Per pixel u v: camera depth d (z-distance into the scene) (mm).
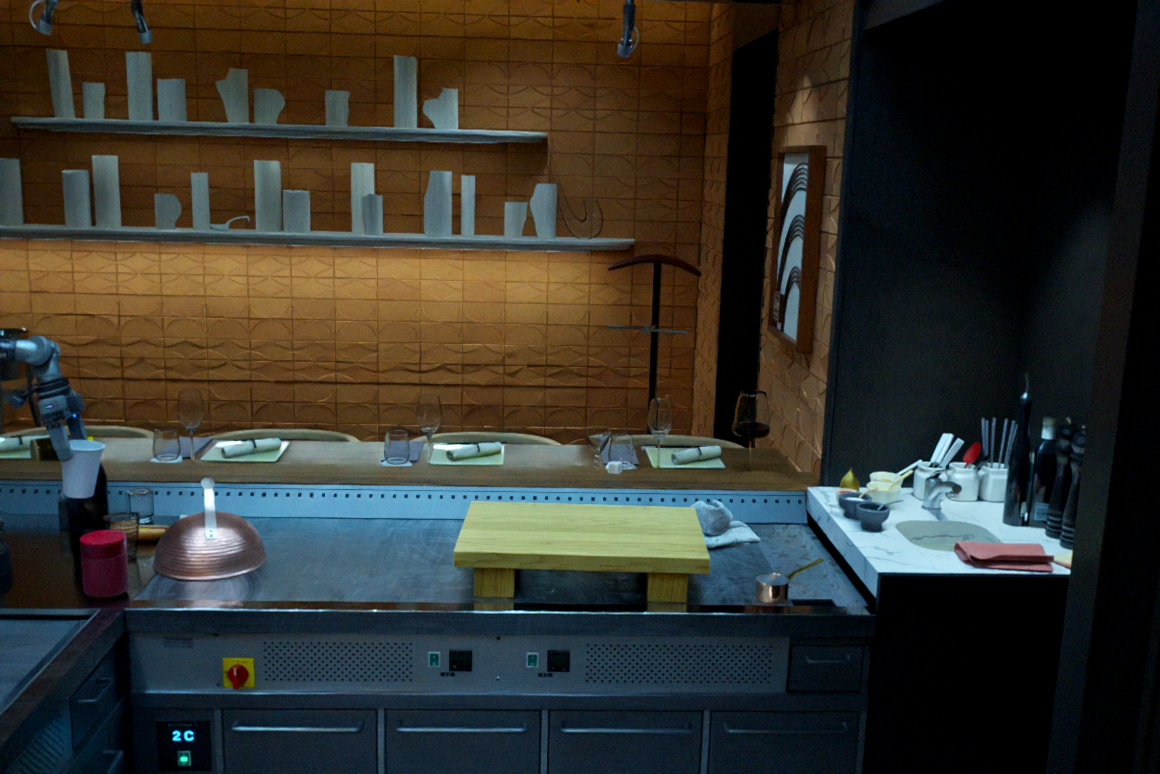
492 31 5159
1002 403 3008
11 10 5055
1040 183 2881
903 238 2908
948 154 2870
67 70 4972
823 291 3124
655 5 5167
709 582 2556
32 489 2923
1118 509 1546
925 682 2438
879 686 2435
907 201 2890
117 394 5414
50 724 2010
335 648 2373
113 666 2315
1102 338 1564
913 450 3023
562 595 2456
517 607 2378
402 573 2559
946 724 2460
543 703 2403
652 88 5240
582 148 5281
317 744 2409
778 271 3568
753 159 4668
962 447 3027
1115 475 1536
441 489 2980
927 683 2439
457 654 2378
